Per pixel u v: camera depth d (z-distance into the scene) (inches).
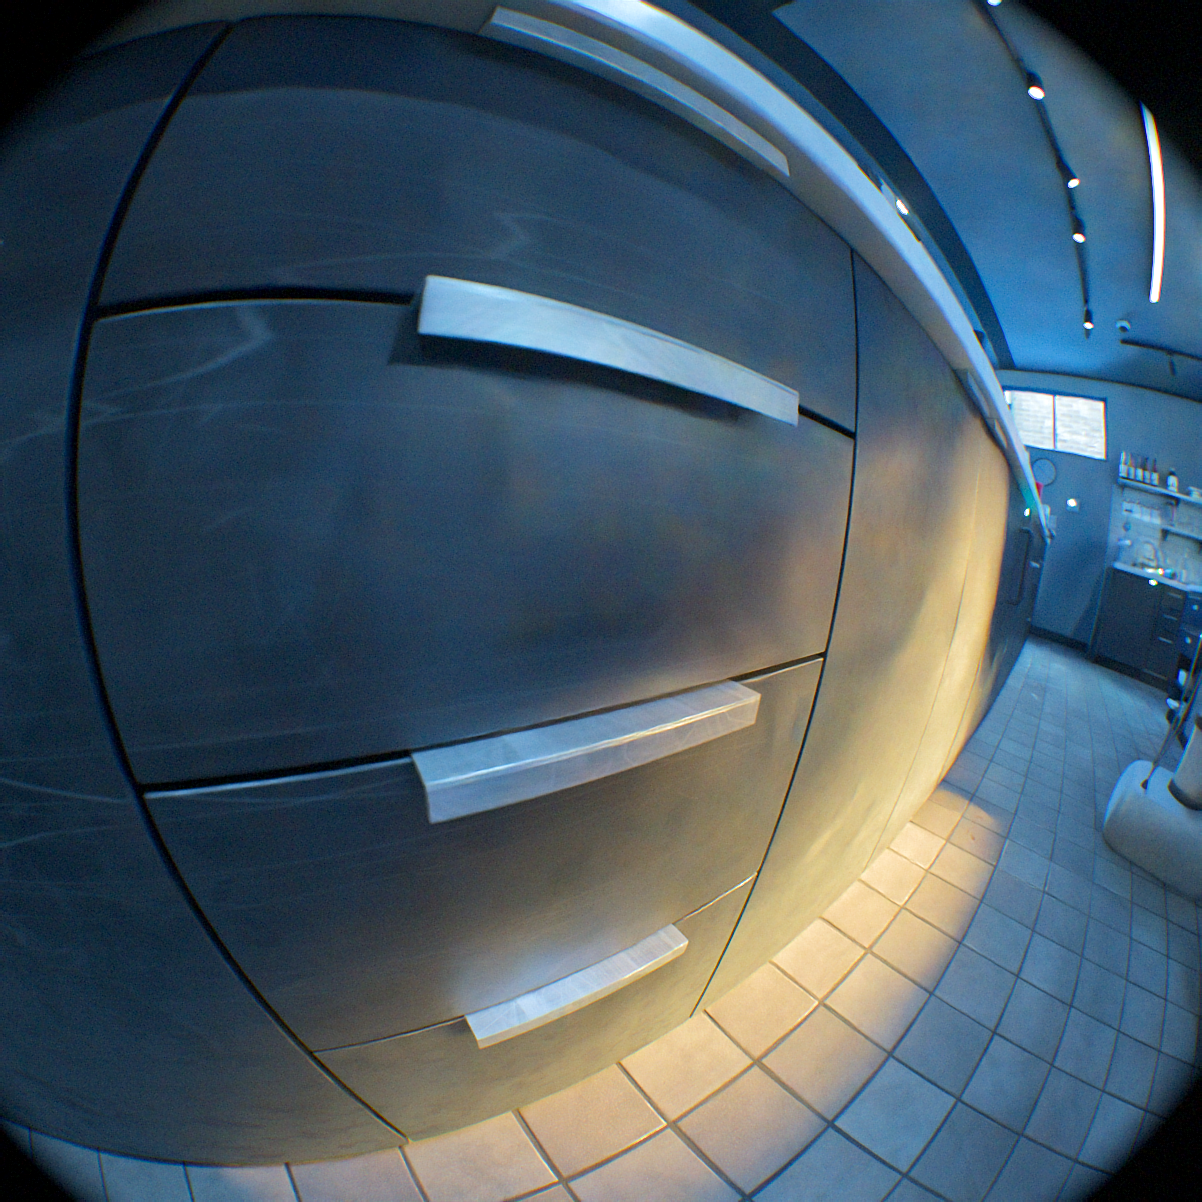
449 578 5.30
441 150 3.38
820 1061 15.01
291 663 4.53
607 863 8.47
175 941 4.03
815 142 4.76
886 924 24.11
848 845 19.15
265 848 4.76
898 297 9.50
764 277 6.52
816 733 11.97
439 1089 8.46
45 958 2.39
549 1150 11.32
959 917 22.69
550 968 8.74
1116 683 71.38
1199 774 14.24
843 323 8.11
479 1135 11.78
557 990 8.87
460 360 4.58
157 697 3.68
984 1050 11.38
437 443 4.76
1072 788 34.45
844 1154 8.78
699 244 5.64
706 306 6.07
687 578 7.37
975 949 19.29
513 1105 11.22
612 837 8.28
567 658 6.53
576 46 2.75
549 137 3.89
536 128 3.75
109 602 3.16
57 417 2.21
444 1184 8.67
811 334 7.57
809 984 20.57
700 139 4.90
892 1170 6.64
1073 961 13.70
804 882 16.82
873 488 10.32
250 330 3.26
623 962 9.80
